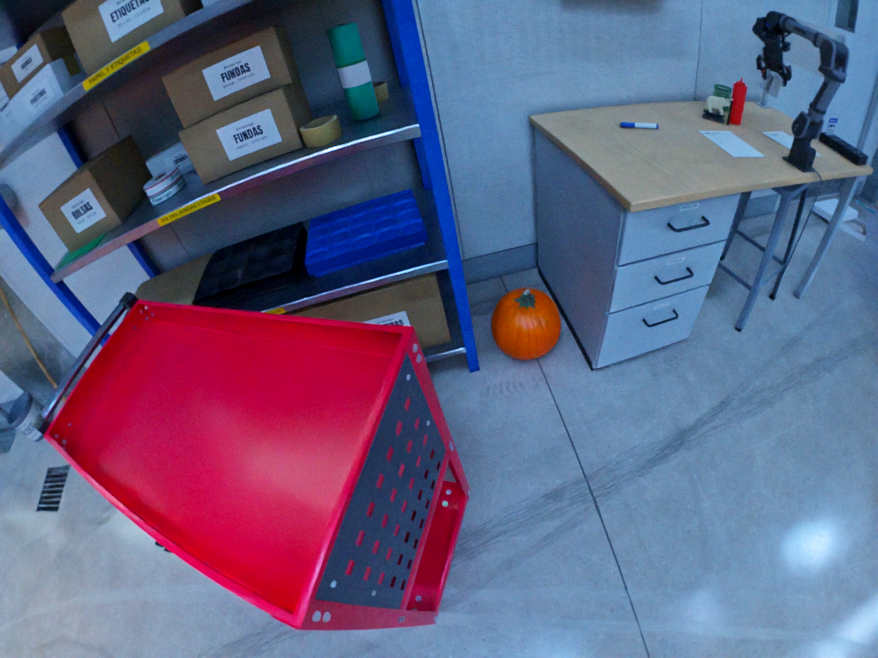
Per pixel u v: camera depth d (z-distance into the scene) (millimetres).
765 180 817
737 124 1087
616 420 1246
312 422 555
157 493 495
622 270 1001
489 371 1485
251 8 632
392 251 1145
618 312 1133
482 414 1364
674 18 1036
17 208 966
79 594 944
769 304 1424
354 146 805
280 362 650
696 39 1097
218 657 838
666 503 1013
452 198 1497
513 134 1341
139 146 1034
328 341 639
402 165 1357
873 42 1010
